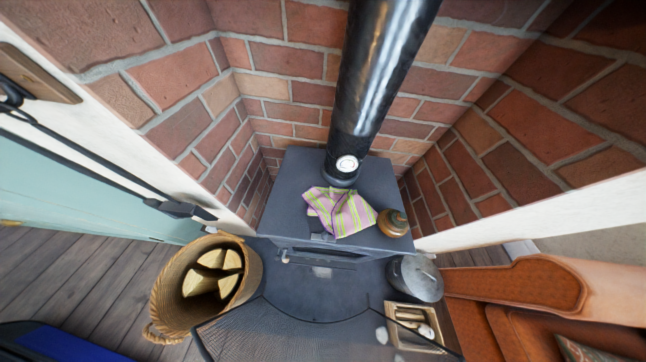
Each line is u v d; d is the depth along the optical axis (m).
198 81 0.320
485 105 0.397
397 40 0.180
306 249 0.776
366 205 0.409
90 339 0.613
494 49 0.332
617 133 0.213
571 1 0.270
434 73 0.380
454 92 0.412
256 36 0.354
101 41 0.181
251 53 0.383
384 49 0.187
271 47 0.369
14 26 0.132
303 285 0.790
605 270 0.375
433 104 0.444
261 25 0.337
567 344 0.386
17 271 0.716
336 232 0.369
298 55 0.377
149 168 0.327
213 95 0.366
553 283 0.390
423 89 0.413
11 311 0.637
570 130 0.254
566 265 0.377
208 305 0.642
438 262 0.934
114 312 0.665
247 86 0.454
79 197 0.386
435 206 0.518
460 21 0.303
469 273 0.594
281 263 0.841
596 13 0.243
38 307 0.652
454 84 0.396
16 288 0.681
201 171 0.360
